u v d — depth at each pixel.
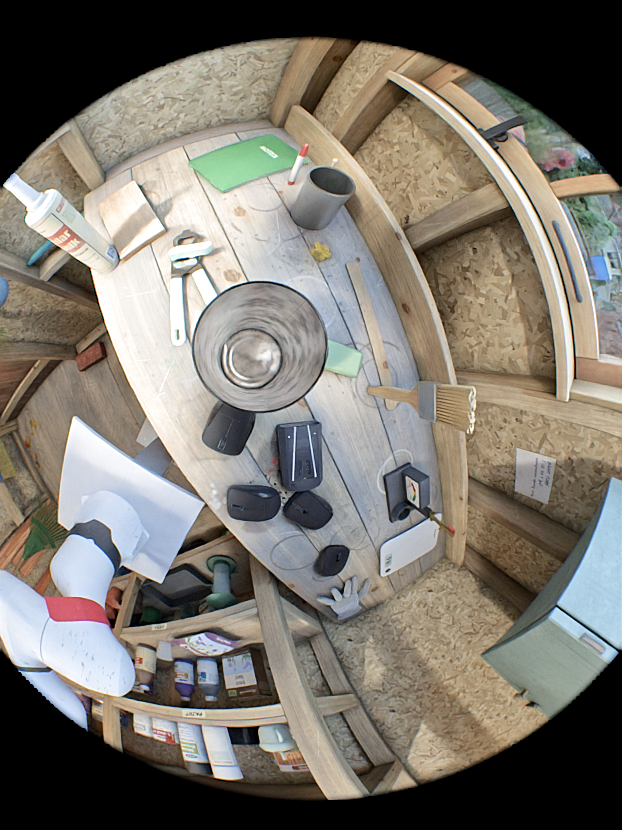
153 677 0.256
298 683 0.234
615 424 0.093
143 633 0.380
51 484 0.823
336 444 0.417
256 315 0.244
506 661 0.111
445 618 0.462
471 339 0.352
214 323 0.183
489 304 0.273
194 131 0.147
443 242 0.272
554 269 0.112
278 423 0.376
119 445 0.992
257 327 0.316
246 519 0.365
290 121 0.179
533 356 0.239
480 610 0.414
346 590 0.508
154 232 0.221
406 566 0.606
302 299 0.158
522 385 0.251
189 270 0.266
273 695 0.352
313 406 0.388
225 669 0.406
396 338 0.408
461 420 0.218
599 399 0.115
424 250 0.313
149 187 0.188
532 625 0.086
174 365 0.305
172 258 0.239
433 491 0.544
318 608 0.534
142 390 0.296
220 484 0.368
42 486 0.764
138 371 0.287
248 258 0.299
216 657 0.480
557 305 0.127
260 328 0.320
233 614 0.459
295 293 0.154
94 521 0.251
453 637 0.380
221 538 0.816
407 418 0.456
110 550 0.240
